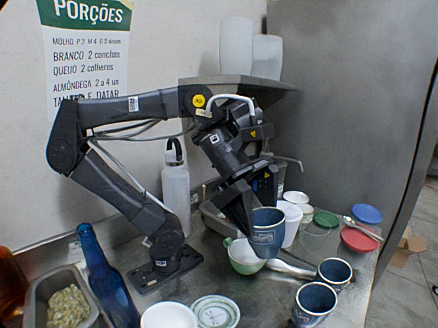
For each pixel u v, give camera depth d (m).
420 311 0.943
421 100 0.449
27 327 0.214
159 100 0.321
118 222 0.512
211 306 0.355
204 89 0.337
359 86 0.589
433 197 2.448
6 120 0.277
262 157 0.395
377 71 0.526
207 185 0.747
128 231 0.541
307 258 0.498
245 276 0.449
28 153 0.319
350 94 0.620
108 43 0.397
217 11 0.611
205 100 0.344
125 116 0.310
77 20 0.319
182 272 0.451
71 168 0.291
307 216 0.597
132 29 0.431
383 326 0.878
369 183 0.636
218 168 0.379
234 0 0.649
